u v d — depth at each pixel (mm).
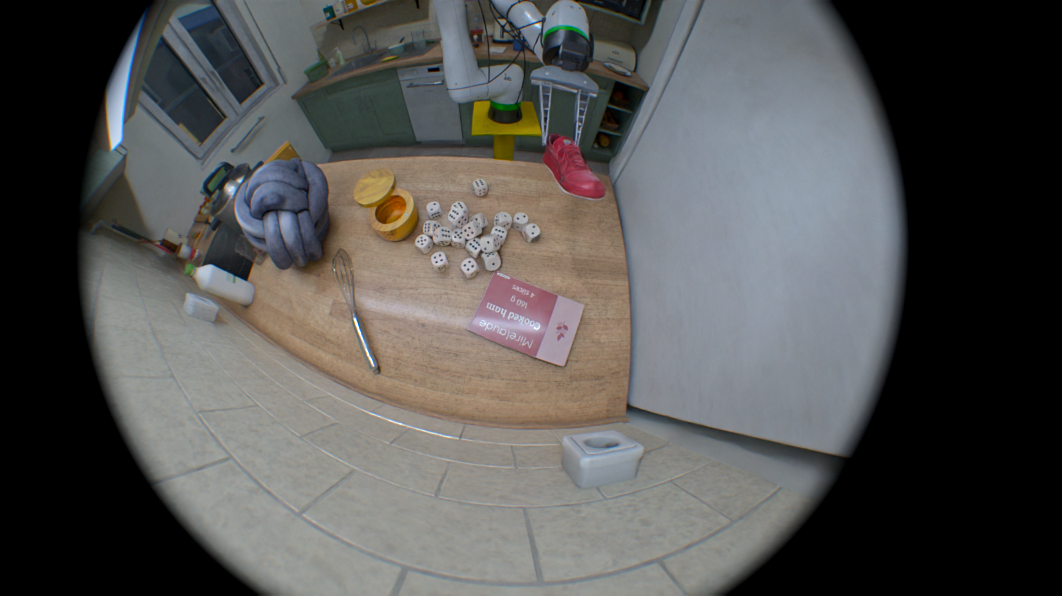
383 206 466
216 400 70
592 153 1794
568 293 427
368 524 51
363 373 349
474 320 391
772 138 93
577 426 290
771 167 102
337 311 404
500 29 1100
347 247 473
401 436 199
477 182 513
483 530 67
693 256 250
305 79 1244
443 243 449
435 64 1158
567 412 322
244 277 417
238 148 822
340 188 561
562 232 488
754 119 111
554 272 447
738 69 109
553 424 306
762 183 118
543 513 84
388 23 1148
